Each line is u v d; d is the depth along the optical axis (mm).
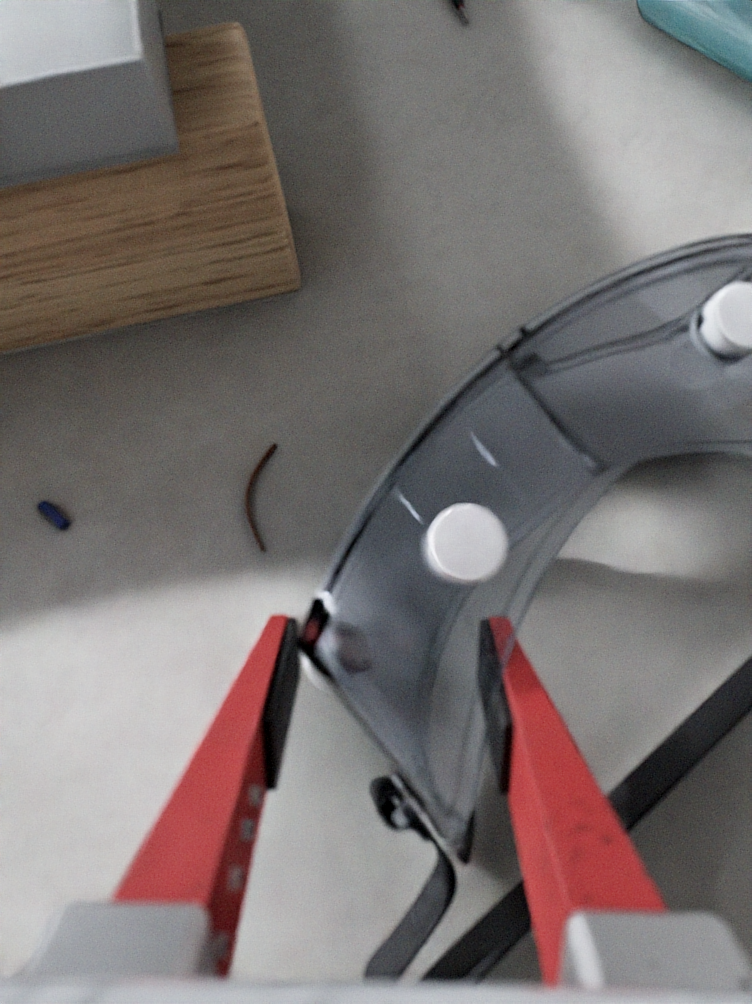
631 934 73
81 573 188
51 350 218
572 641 171
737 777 157
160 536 190
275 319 217
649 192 227
